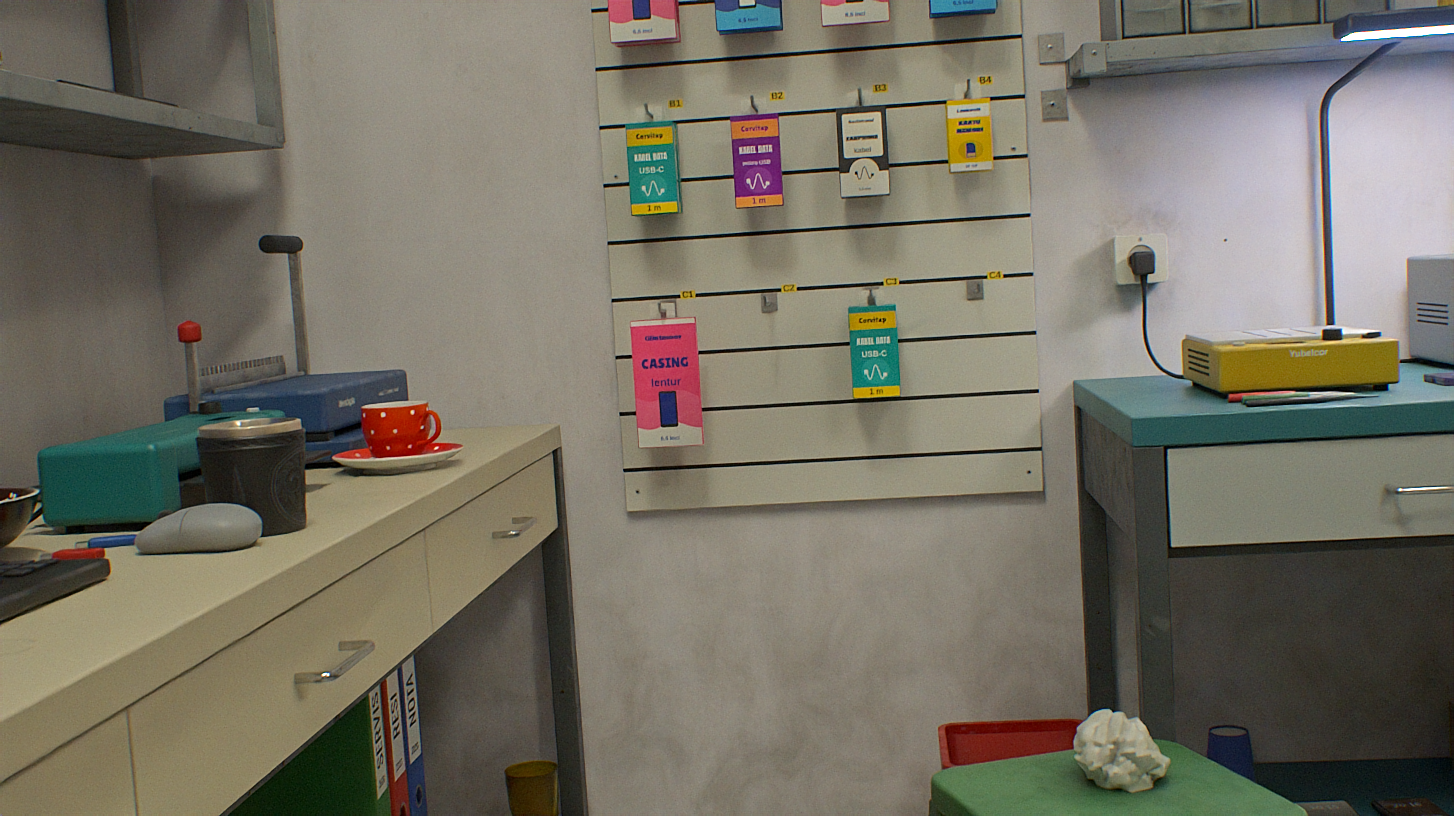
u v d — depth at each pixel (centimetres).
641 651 246.7
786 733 245.6
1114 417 194.9
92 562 127.6
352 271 245.8
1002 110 232.6
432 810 252.3
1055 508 238.5
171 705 109.7
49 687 94.0
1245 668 237.9
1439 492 176.7
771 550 243.3
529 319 243.8
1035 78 233.3
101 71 233.2
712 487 241.7
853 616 243.0
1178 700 239.3
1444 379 193.2
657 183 230.1
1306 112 230.0
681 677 246.4
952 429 237.4
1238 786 155.1
